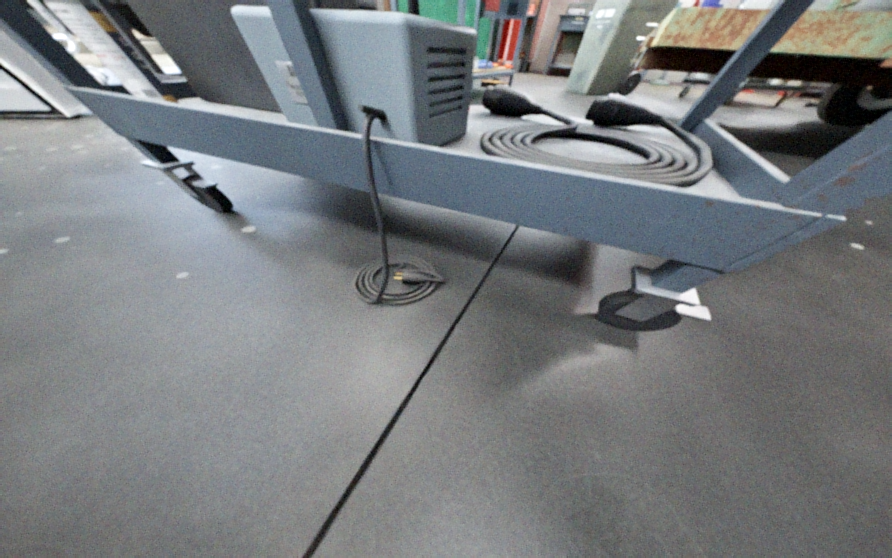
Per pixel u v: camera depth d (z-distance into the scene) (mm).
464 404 294
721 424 293
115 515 213
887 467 269
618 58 2480
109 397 280
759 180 243
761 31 347
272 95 394
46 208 552
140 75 371
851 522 235
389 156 259
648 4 2145
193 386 293
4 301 367
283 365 318
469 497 234
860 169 146
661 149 335
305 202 633
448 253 508
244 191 660
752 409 308
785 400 318
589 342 367
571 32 4353
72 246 464
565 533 219
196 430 261
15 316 349
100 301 376
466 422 280
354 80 234
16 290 383
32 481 226
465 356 340
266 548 204
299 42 205
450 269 472
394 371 319
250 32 230
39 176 662
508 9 2097
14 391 280
